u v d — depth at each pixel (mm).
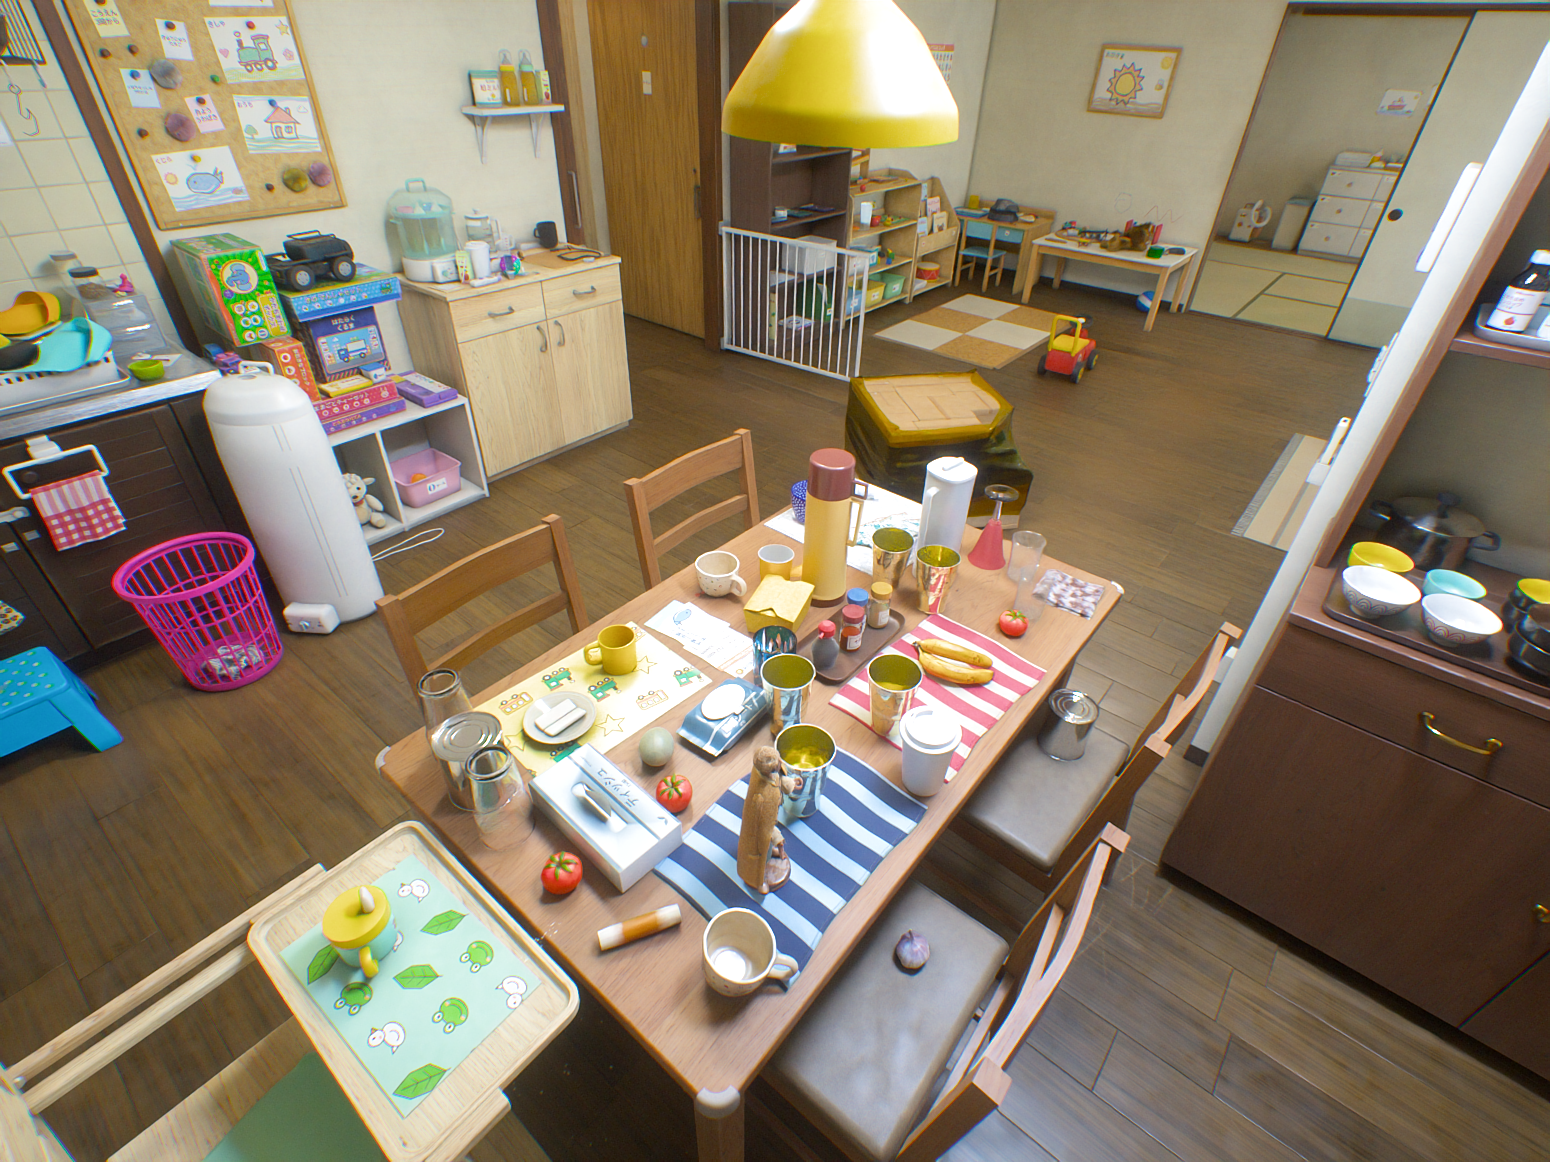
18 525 2105
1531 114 1273
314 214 2855
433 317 3058
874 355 4911
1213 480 3639
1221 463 3786
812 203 4959
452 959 1002
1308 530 1760
